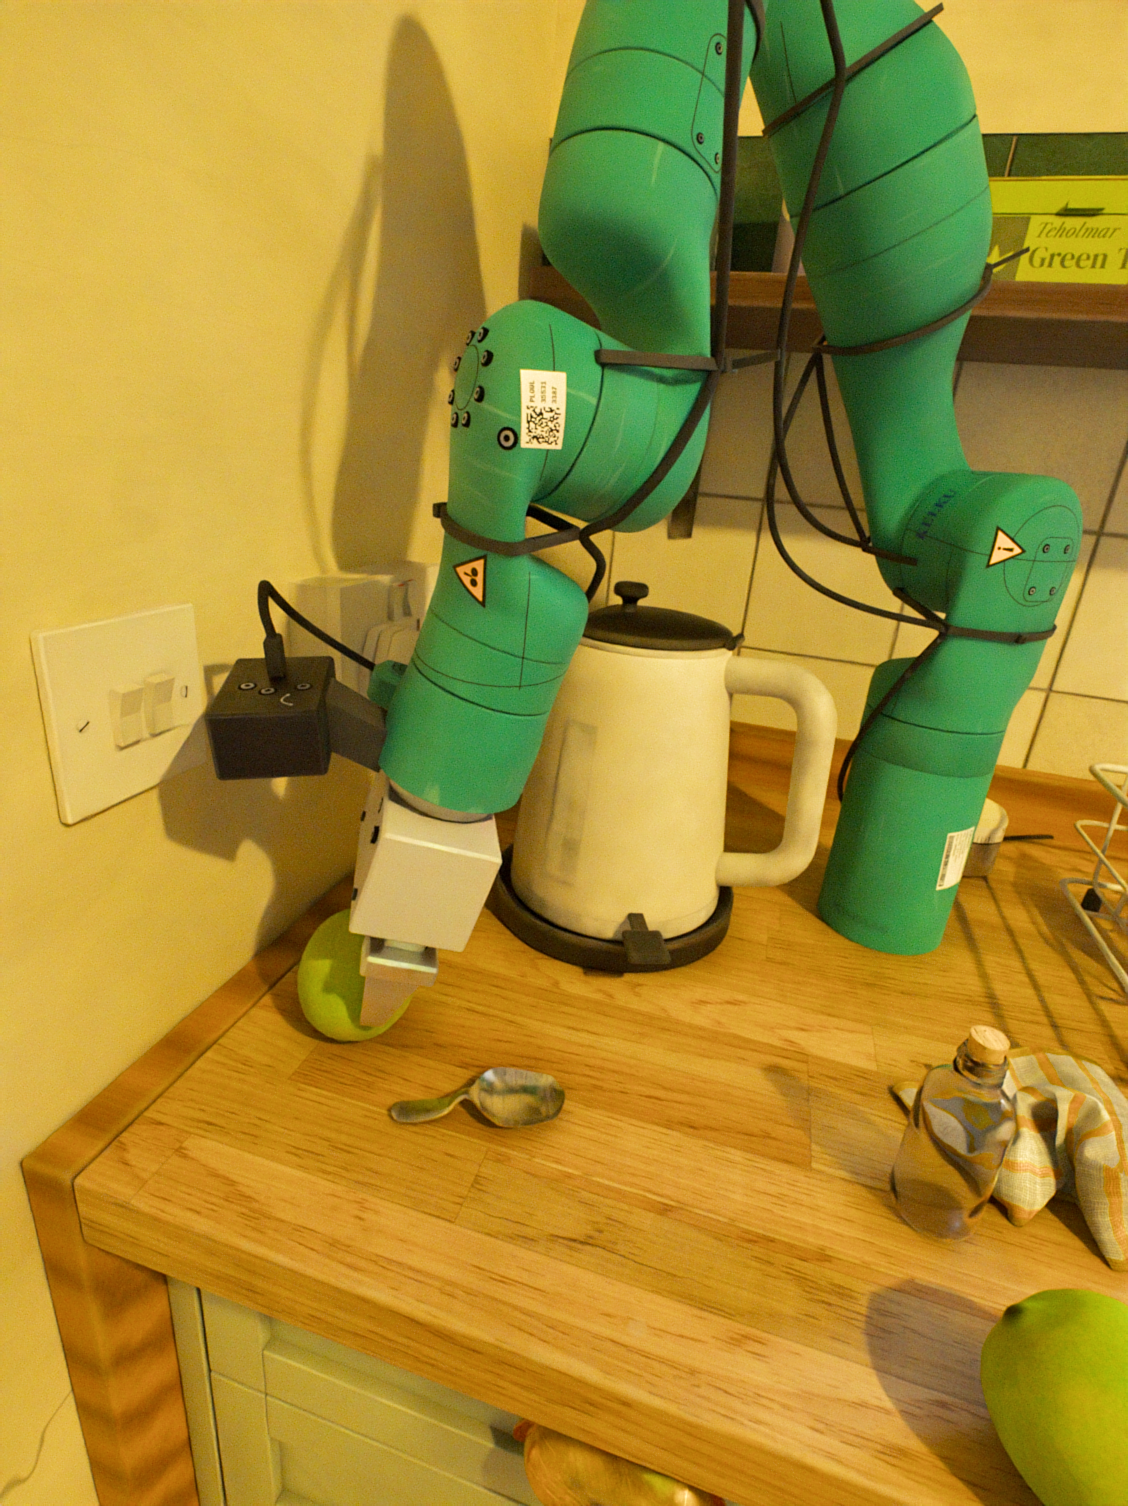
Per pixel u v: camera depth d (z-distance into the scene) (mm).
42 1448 389
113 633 334
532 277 576
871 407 449
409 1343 303
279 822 493
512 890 563
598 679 469
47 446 297
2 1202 339
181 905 417
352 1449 416
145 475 344
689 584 815
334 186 434
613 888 495
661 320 304
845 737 821
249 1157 353
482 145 595
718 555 797
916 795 511
